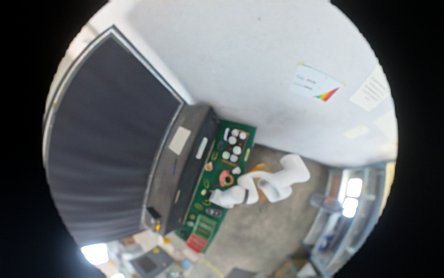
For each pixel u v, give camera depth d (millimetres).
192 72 512
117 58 200
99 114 235
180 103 786
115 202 341
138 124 491
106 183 298
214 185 812
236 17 150
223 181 783
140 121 499
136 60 306
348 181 496
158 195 629
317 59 156
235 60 352
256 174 394
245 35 214
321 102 308
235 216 1282
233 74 444
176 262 553
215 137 980
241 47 274
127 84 331
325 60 134
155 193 644
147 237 1501
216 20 174
